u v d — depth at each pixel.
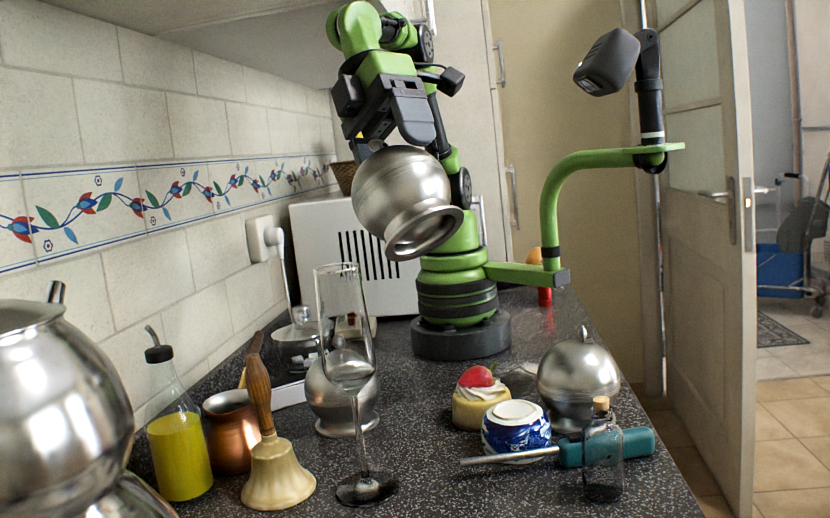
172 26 0.759
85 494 0.264
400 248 0.586
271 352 1.090
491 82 1.662
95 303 0.636
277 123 1.282
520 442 0.607
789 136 4.096
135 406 0.688
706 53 1.717
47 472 0.246
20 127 0.545
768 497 1.775
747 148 1.501
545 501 0.539
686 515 0.487
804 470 1.882
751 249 1.539
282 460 0.590
